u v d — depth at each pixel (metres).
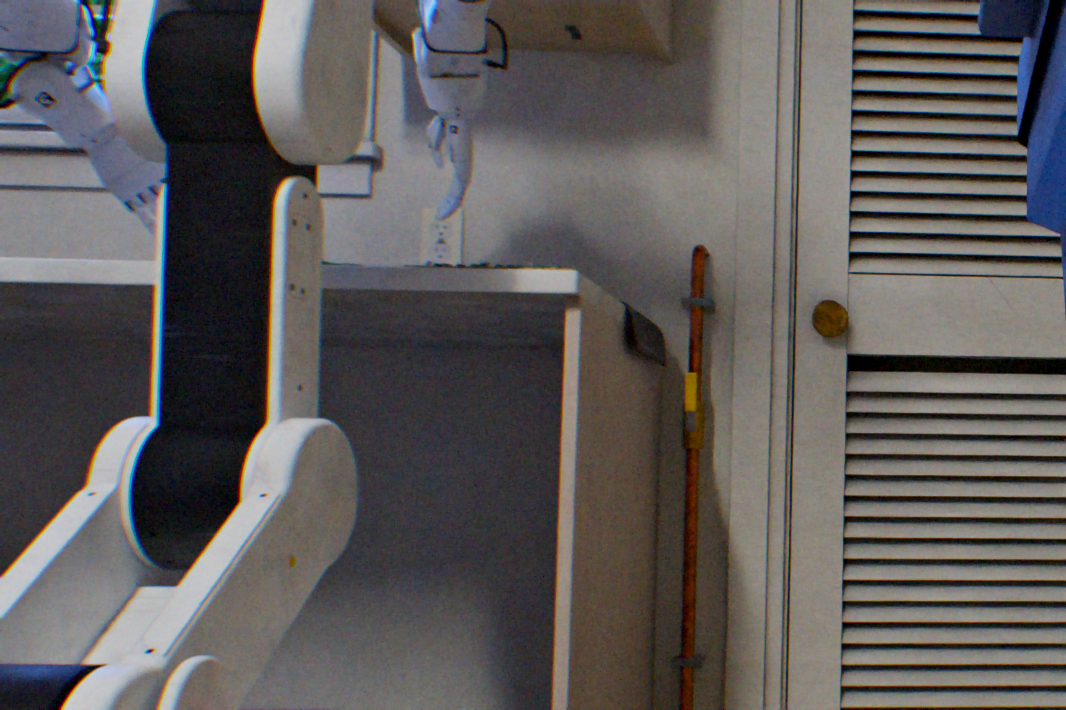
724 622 2.497
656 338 2.365
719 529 2.509
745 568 2.490
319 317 1.566
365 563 2.453
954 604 2.558
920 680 2.524
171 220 1.482
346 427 2.468
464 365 2.493
